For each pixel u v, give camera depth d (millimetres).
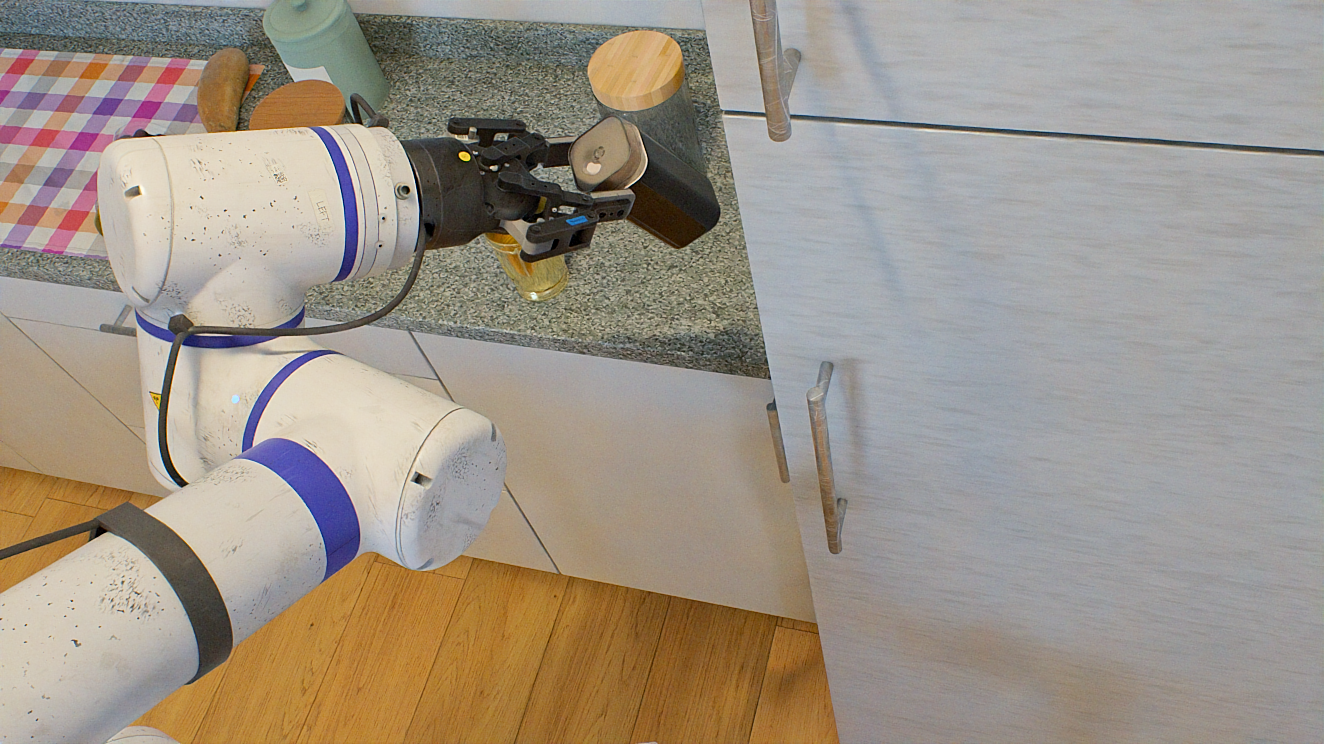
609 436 1516
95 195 1536
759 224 737
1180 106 572
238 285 694
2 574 2351
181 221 660
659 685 1990
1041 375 794
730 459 1480
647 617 2062
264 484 625
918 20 570
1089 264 686
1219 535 911
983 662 1276
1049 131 608
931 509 1003
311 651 2138
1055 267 697
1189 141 590
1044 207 656
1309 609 975
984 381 818
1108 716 1314
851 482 1000
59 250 1489
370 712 2053
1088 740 1401
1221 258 653
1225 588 983
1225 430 791
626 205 849
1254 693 1152
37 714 509
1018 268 706
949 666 1314
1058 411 825
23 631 521
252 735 2068
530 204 811
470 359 1438
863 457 957
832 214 710
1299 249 632
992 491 948
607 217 847
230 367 713
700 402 1375
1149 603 1045
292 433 665
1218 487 853
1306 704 1141
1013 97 595
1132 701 1256
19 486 2467
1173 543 941
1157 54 550
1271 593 969
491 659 2069
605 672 2019
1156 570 988
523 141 858
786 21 593
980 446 893
